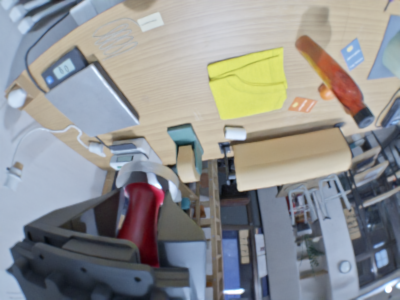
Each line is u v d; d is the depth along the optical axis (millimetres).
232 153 653
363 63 303
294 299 1742
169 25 267
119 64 325
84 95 343
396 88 348
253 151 518
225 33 283
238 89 377
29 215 359
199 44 302
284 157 479
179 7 241
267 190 2998
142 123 492
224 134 521
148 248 90
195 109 451
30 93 318
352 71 328
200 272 59
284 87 369
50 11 414
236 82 360
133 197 120
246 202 2064
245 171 489
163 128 515
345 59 302
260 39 291
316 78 359
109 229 97
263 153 505
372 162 1591
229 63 329
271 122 502
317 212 3087
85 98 351
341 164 429
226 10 247
